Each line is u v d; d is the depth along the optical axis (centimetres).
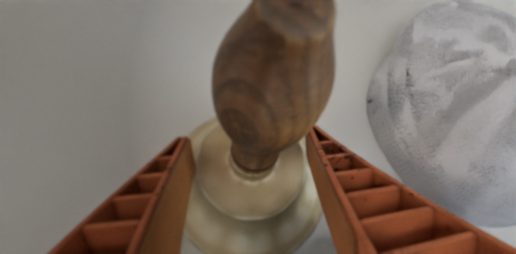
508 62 20.4
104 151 13.1
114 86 14.2
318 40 5.2
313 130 13.4
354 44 23.5
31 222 10.0
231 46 5.4
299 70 5.5
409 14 27.0
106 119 13.6
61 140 11.9
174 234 7.9
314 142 12.2
